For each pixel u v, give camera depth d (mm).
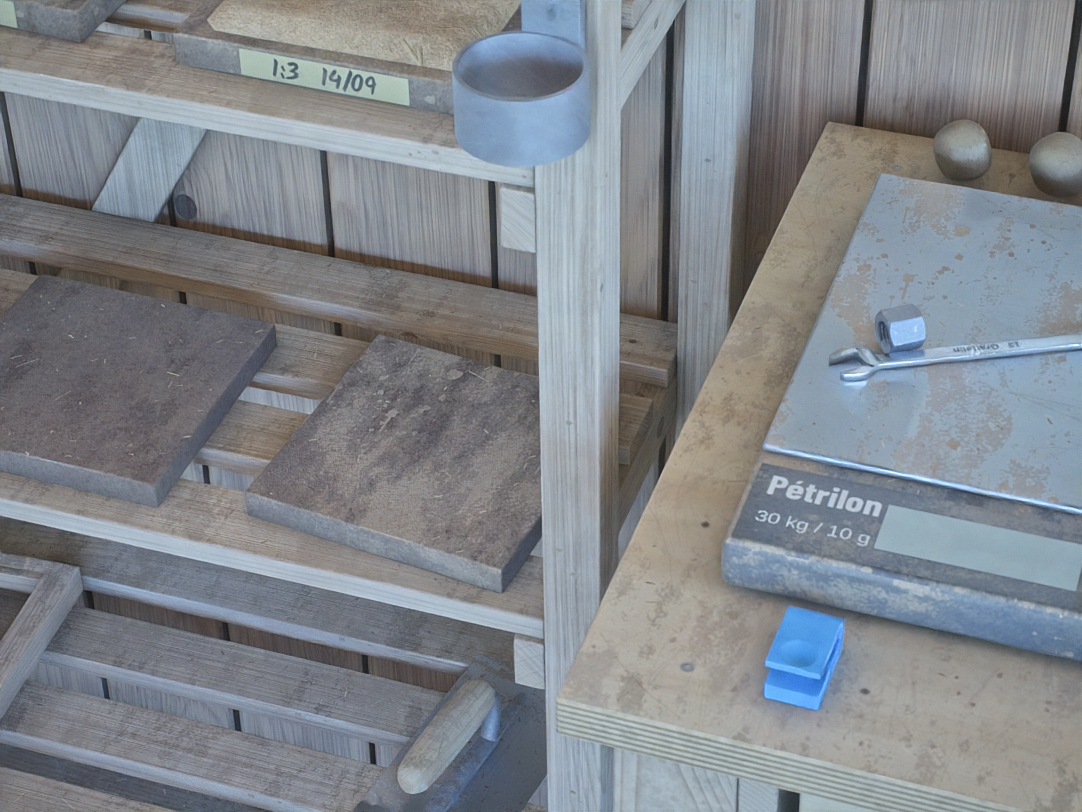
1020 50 1696
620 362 1873
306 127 1469
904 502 1373
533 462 1746
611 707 1310
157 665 2138
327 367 1872
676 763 1347
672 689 1319
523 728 2071
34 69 1518
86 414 1797
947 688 1317
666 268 1927
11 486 1769
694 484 1450
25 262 2134
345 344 1894
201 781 2035
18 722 2089
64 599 2177
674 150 1840
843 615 1362
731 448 1475
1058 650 1319
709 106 1733
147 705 2440
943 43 1712
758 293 1597
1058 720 1298
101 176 2044
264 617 2183
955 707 1306
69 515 1747
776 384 1523
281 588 2211
